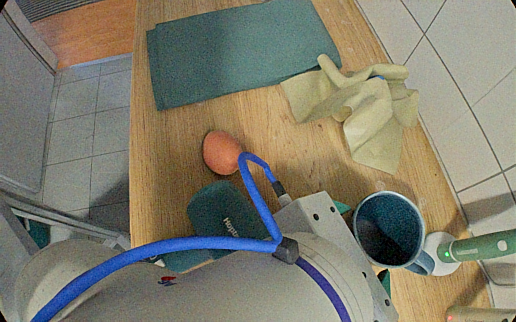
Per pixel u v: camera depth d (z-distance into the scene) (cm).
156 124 43.8
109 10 188.5
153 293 9.7
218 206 30.4
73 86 158.8
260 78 45.7
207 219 30.1
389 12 46.9
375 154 41.0
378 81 35.3
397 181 40.0
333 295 12.3
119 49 171.1
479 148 33.4
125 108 151.7
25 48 131.9
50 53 158.5
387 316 20.1
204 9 55.4
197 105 45.3
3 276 40.2
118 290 10.4
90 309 9.4
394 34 47.1
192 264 31.4
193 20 50.7
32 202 63.9
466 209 37.4
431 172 40.7
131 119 44.1
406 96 37.1
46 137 144.0
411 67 44.6
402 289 33.8
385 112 37.2
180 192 39.1
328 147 42.3
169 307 8.7
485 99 31.0
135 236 36.5
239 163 17.0
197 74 45.1
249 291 10.4
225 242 12.3
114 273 12.3
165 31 49.5
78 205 128.3
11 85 118.3
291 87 42.4
